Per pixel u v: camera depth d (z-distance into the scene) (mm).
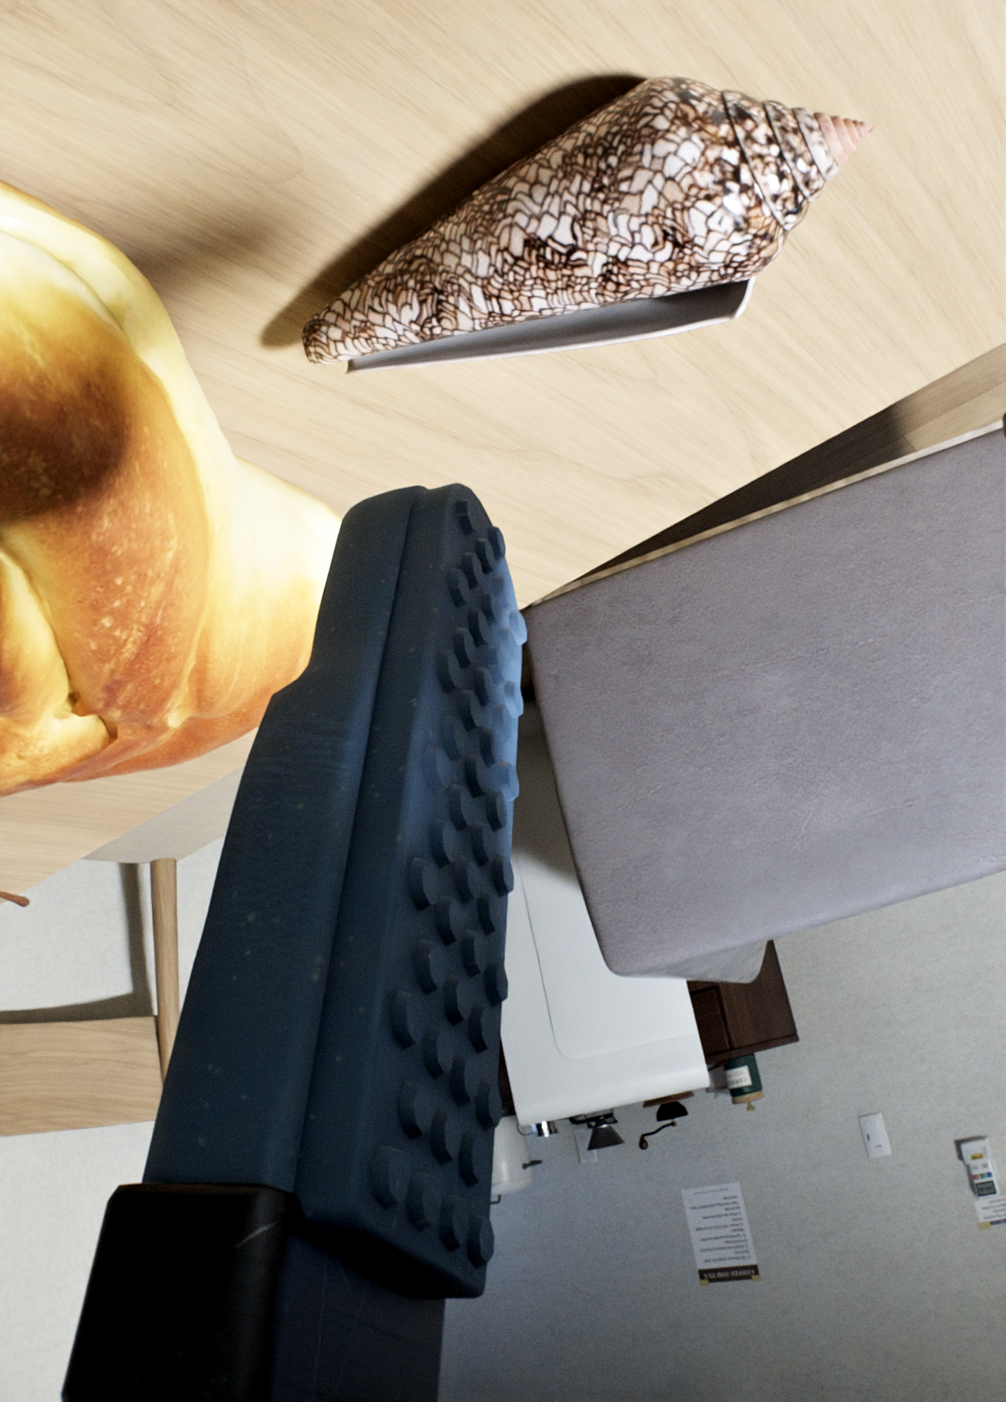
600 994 1981
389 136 128
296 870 58
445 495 80
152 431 133
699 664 1090
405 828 59
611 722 1115
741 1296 2884
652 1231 3117
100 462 123
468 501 82
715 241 117
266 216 136
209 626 159
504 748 81
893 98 134
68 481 121
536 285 128
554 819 2119
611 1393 3083
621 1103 1928
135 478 129
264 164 128
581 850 1097
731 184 113
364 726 65
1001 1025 2583
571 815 1112
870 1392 2583
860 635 1025
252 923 56
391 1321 50
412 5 111
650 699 1103
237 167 127
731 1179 2987
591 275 125
